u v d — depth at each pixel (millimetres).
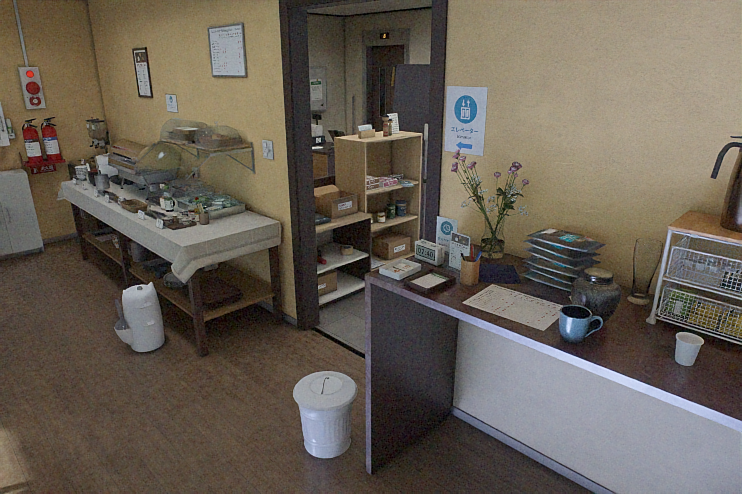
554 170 1971
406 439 2444
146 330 3243
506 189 1943
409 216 4566
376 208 4672
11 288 4253
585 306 1532
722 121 1533
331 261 3935
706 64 1525
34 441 2488
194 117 3986
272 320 3717
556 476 2278
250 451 2443
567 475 2264
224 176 3867
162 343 3375
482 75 2092
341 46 7548
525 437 2397
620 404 2007
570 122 1878
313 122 7525
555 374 2193
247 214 3569
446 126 2284
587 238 1809
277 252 3473
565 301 1741
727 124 1525
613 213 1847
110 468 2326
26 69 4800
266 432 2573
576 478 2232
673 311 1577
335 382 2417
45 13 4843
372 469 2297
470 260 1901
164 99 4300
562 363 2155
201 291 3461
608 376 1352
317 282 3547
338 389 2364
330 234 4338
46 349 3322
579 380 2115
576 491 2193
